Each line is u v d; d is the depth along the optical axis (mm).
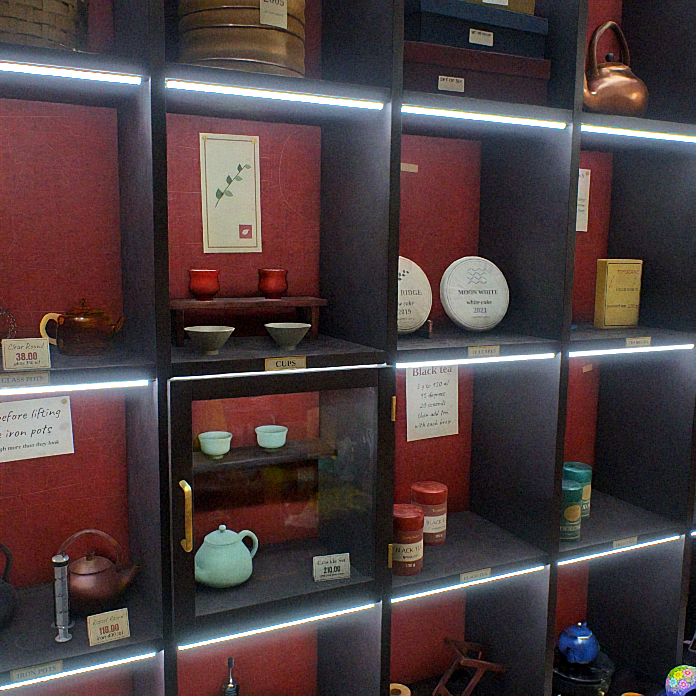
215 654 1470
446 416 1636
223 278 1380
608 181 1756
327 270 1430
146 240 1094
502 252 1544
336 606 1259
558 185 1386
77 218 1256
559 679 1659
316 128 1422
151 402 1121
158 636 1133
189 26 1134
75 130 1237
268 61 1128
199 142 1329
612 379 1788
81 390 1295
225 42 1113
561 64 1364
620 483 1782
